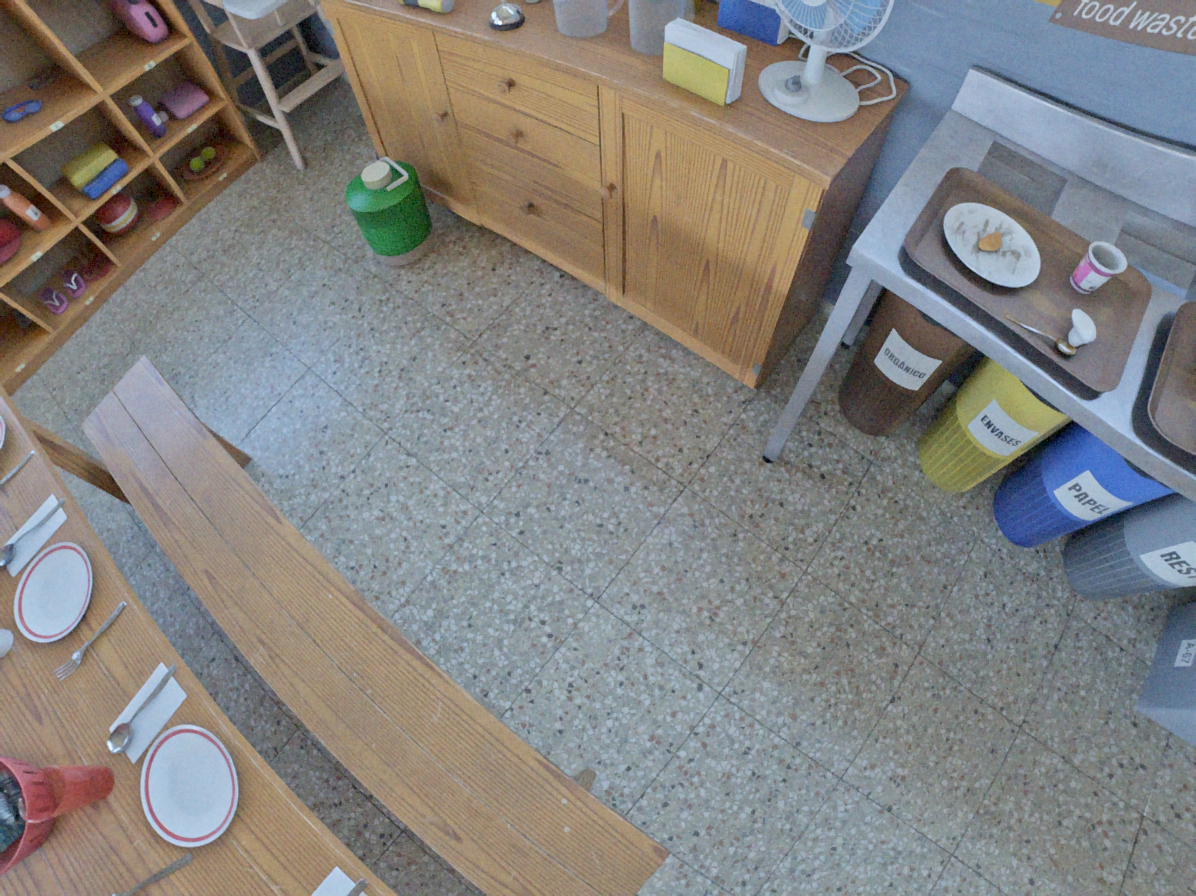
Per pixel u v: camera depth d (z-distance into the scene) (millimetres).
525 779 1058
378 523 1738
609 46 1169
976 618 1537
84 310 2113
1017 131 1007
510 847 1008
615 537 1691
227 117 2235
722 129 1052
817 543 1652
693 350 1789
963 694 1460
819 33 892
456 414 1857
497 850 1007
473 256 2092
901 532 1648
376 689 1131
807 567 1632
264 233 2230
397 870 1370
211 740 809
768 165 1076
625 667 1558
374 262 2115
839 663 1525
